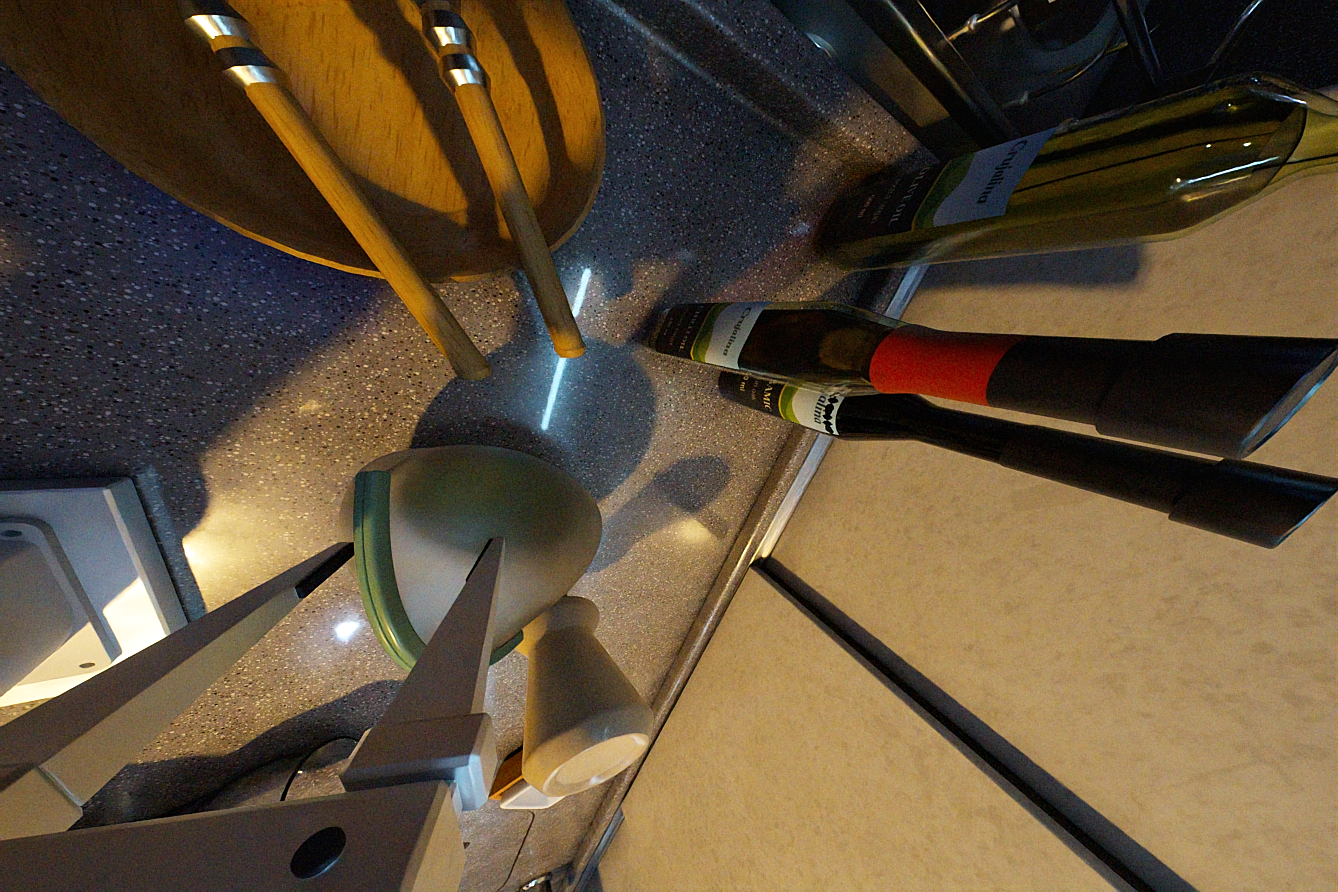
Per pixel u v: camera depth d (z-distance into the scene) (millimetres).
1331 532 176
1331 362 75
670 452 347
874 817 297
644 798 552
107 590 202
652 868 514
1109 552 232
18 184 147
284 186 167
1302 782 173
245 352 196
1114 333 243
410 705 91
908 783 282
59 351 170
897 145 271
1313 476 113
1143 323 234
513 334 246
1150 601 216
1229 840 186
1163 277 230
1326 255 187
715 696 462
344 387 220
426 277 173
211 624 113
